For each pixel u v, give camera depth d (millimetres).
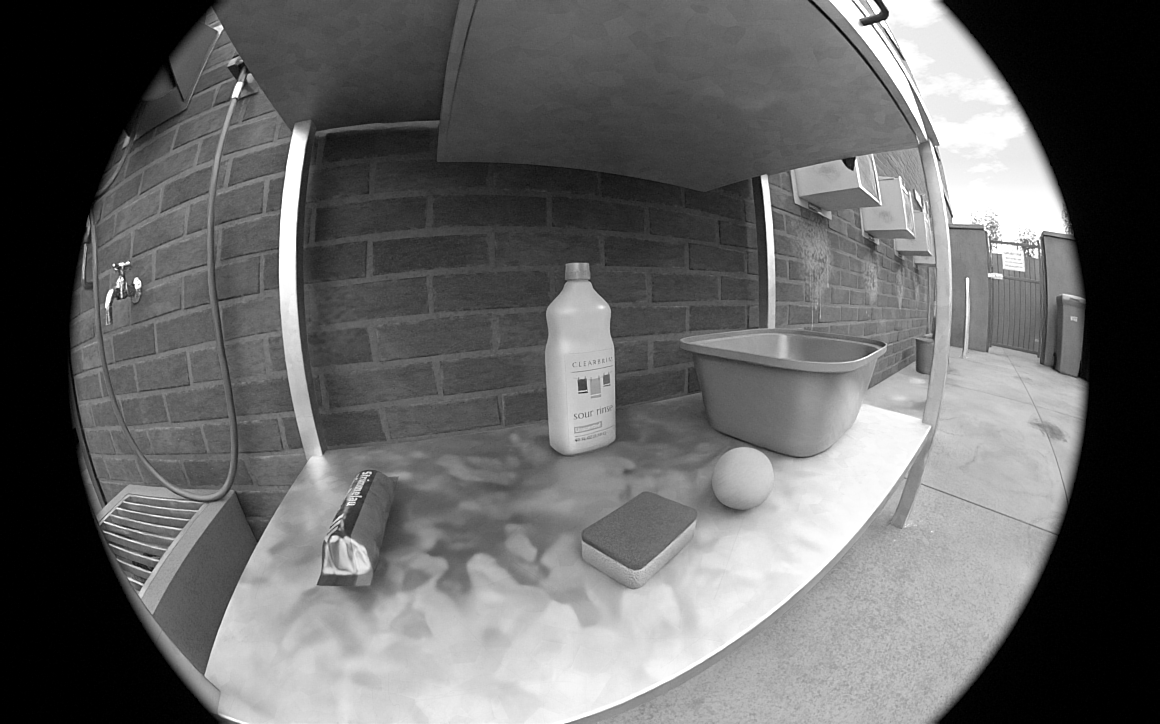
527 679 149
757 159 448
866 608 308
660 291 748
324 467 412
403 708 109
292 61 198
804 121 294
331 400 511
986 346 2156
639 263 718
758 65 211
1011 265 1579
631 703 134
